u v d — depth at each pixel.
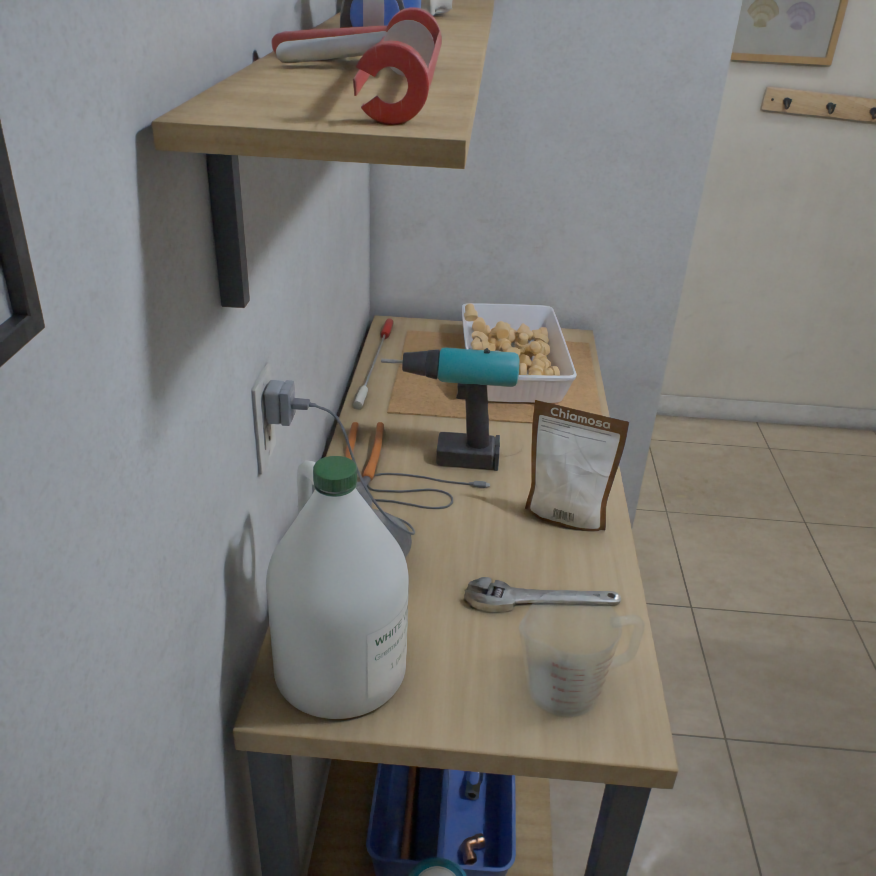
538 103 1.640
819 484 2.988
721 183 2.878
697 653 2.272
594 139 1.667
